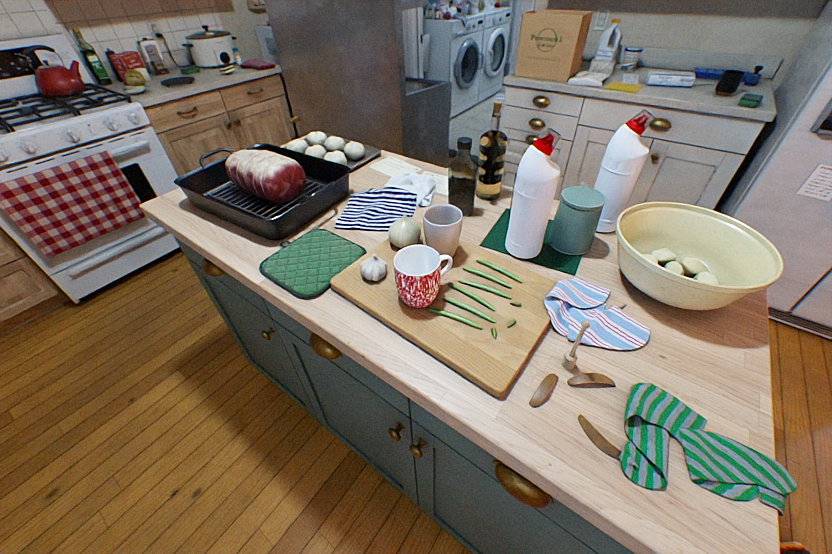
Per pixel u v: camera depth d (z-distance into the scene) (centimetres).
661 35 199.6
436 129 254.2
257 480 126.6
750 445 47.4
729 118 154.9
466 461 66.3
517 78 197.3
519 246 75.6
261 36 273.4
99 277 194.1
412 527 114.8
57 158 163.4
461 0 443.4
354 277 72.2
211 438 138.4
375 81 202.3
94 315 190.1
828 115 131.7
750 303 66.5
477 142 357.3
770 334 168.7
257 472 128.6
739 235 66.9
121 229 194.1
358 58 199.1
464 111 432.3
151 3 221.8
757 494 43.0
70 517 119.5
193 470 129.7
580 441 48.4
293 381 124.0
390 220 89.5
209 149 224.4
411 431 76.4
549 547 67.0
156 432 140.8
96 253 188.7
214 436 139.0
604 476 45.0
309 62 217.2
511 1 543.8
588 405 52.2
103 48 211.4
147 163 193.0
